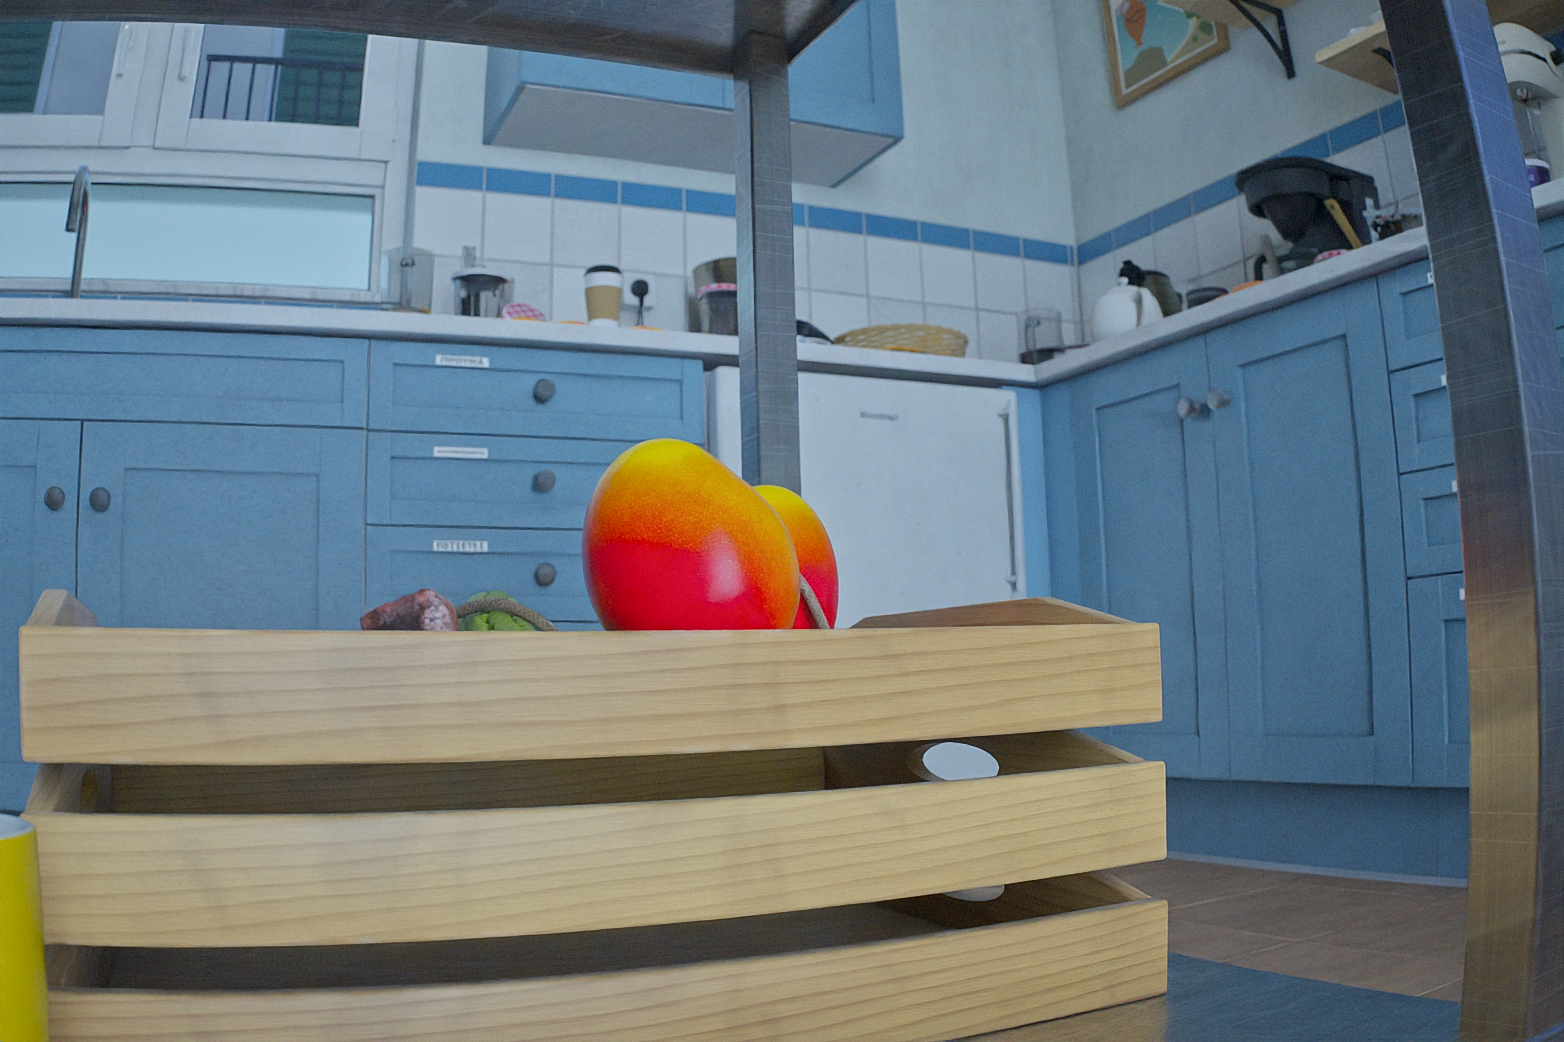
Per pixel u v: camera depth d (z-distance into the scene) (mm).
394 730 414
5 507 1698
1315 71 2547
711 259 2873
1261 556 1976
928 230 3132
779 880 468
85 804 531
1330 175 2286
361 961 600
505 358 2062
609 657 450
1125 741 2252
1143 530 2238
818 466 2219
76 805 448
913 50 3194
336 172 2640
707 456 618
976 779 511
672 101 2525
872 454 2267
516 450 2054
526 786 739
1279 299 1899
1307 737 1861
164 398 1819
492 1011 419
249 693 394
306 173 2611
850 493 2239
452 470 2013
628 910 443
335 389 1945
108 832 370
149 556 1793
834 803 481
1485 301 425
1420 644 1671
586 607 2075
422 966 595
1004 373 2426
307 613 1891
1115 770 539
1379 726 1732
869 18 2748
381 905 406
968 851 503
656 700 456
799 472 1015
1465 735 1597
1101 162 3237
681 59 1074
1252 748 1967
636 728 452
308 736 401
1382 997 481
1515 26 1806
